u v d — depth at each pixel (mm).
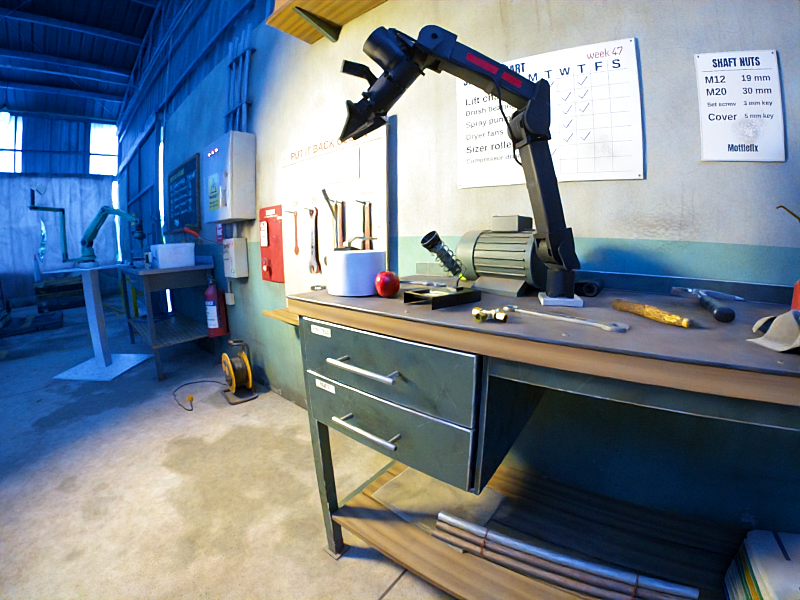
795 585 336
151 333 2098
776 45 502
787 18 466
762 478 637
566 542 747
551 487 977
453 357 529
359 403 686
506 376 494
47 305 4305
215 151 1894
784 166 556
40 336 2968
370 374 590
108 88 4869
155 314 3065
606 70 774
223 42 2388
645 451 849
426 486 1015
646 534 719
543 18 849
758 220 617
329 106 1458
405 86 552
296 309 777
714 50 599
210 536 923
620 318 527
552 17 832
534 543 759
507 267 775
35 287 4122
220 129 2211
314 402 791
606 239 866
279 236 1802
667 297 722
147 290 2058
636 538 714
